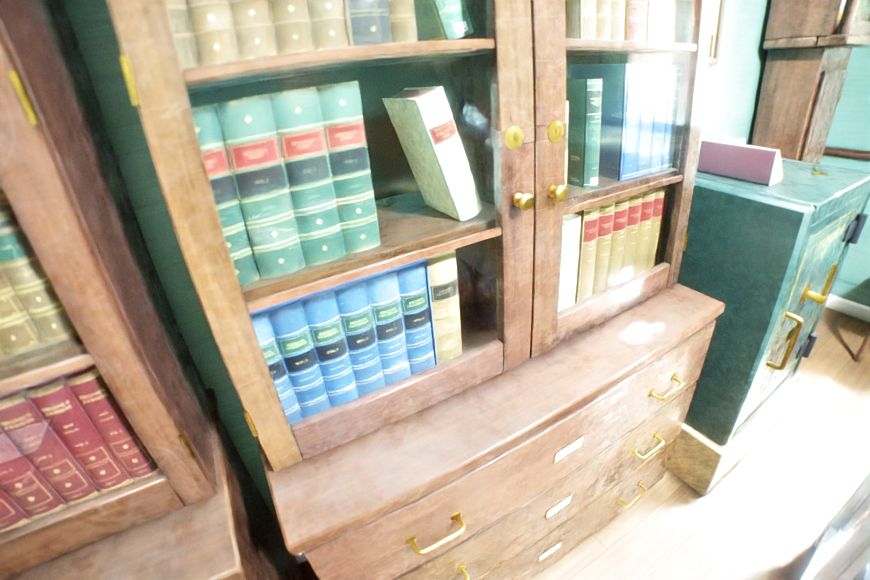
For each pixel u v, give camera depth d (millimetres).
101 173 532
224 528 569
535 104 643
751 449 1447
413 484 631
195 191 454
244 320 542
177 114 415
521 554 954
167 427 537
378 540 644
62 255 403
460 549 789
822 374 1735
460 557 804
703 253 1128
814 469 1324
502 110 617
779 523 1178
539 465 801
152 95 395
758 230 964
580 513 1034
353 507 600
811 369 1775
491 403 779
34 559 500
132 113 646
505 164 657
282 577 842
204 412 764
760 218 951
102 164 546
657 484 1390
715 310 966
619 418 908
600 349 886
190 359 809
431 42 528
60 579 496
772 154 978
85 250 413
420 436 721
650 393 940
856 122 1857
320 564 599
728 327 1113
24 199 367
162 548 537
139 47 372
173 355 674
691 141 893
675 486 1369
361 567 653
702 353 1038
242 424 984
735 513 1235
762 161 1005
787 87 1482
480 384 829
